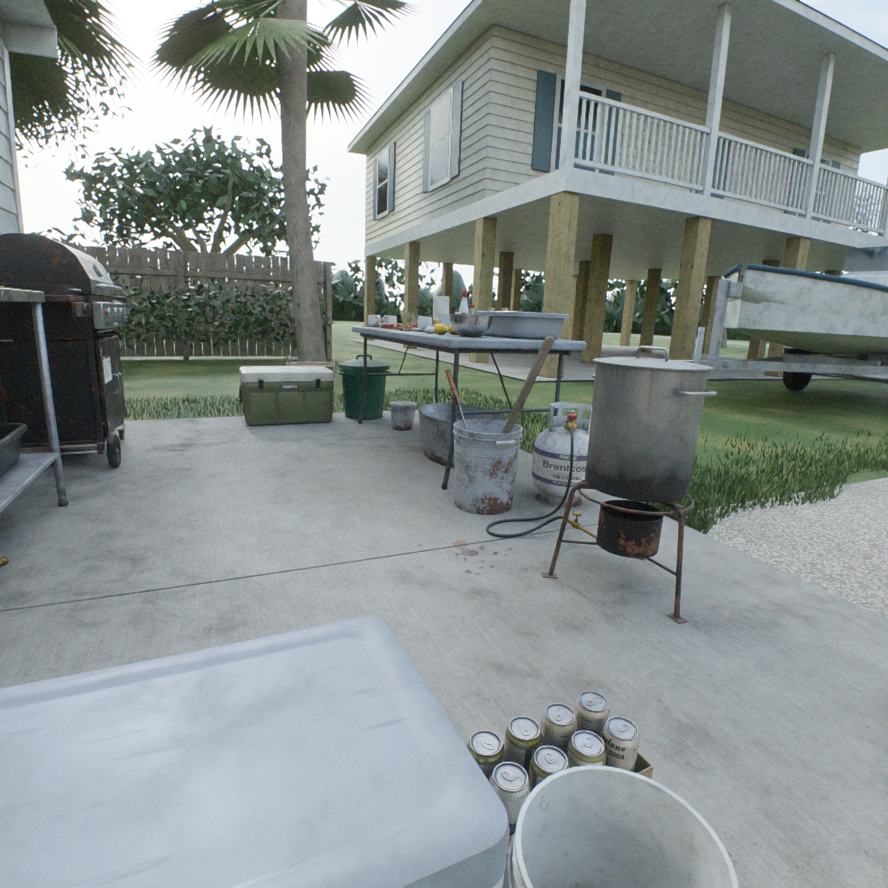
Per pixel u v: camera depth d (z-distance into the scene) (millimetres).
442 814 469
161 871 406
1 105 2923
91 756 511
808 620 1498
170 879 400
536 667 1262
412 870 420
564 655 1312
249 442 3300
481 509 2239
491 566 1778
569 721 922
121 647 1257
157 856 418
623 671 1256
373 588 1602
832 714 1118
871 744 1031
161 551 1774
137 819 449
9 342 2396
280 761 523
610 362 1463
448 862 431
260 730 561
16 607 1393
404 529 2057
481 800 485
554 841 699
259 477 2617
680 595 1482
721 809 886
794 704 1150
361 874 411
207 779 496
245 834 443
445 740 556
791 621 1492
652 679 1229
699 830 616
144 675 632
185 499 2270
